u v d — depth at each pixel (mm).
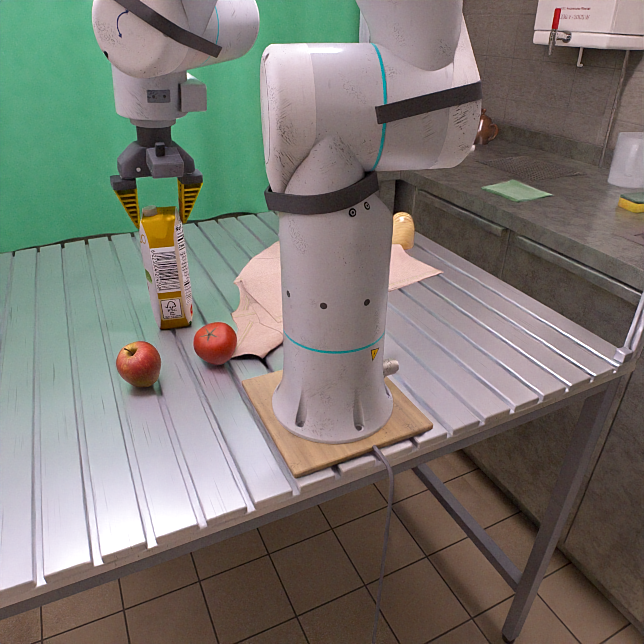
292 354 599
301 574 1380
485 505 1582
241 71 1203
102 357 784
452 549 1447
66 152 1124
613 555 1189
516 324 879
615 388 820
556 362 779
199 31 514
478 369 763
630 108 1546
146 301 941
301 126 444
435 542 1468
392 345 818
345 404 605
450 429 655
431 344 821
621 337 1057
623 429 1098
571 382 735
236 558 1420
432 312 915
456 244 1487
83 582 507
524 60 1867
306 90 435
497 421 686
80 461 599
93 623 1250
